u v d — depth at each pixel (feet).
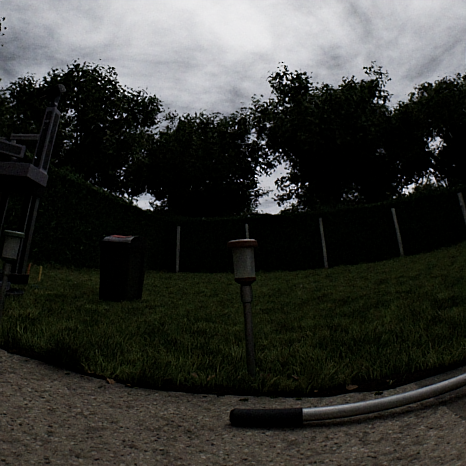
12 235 3.394
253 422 1.108
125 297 6.048
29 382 1.559
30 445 0.810
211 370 2.033
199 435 1.052
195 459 0.822
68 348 2.111
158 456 0.852
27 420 1.042
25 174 5.980
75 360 2.057
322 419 0.997
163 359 2.262
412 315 2.681
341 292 6.529
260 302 6.062
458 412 0.571
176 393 1.638
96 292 7.585
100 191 25.222
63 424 1.076
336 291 6.893
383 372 1.412
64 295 6.115
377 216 30.640
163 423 1.194
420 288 4.447
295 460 0.708
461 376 0.796
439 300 3.112
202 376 1.891
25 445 0.800
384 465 0.457
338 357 2.028
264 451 0.834
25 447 0.784
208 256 34.820
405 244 27.471
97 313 4.389
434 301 3.008
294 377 1.653
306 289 8.314
